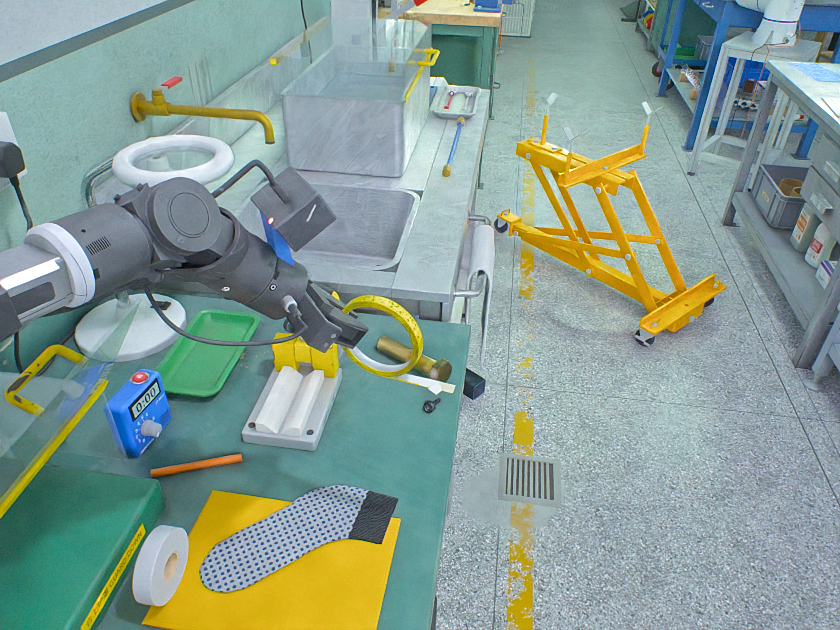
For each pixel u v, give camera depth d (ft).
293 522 2.461
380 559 2.348
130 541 2.274
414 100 4.924
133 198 1.534
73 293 1.395
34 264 1.322
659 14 18.491
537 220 10.286
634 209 10.681
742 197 9.760
